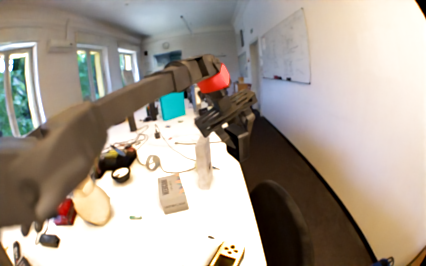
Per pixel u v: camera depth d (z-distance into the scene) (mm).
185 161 804
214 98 318
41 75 1785
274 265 301
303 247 244
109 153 802
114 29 4148
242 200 511
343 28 741
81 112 62
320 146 1511
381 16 275
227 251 310
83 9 2097
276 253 327
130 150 888
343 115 1062
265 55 2999
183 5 3677
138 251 337
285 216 362
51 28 1645
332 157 1273
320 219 1015
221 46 6559
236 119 1265
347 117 1007
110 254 310
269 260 337
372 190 656
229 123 1452
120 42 4697
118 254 316
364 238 589
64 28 2046
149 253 334
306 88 1698
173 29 6027
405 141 359
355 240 653
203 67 239
